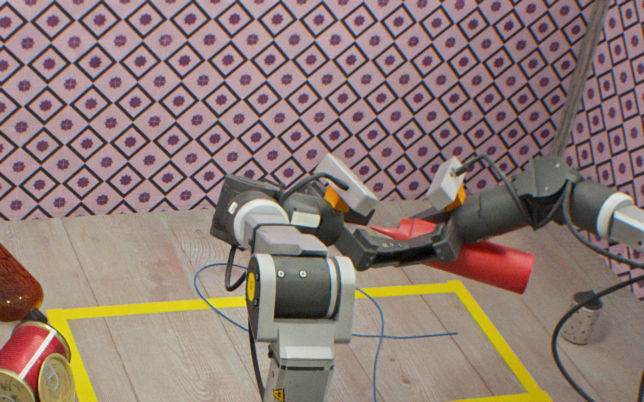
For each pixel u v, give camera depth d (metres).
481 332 1.968
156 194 2.092
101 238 2.031
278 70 2.003
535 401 1.848
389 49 2.037
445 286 2.056
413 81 2.093
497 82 2.145
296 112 2.067
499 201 1.469
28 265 1.948
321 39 1.987
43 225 2.040
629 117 2.073
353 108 2.095
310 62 2.010
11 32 1.820
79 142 1.982
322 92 2.055
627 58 2.053
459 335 1.953
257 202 1.317
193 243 2.054
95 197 2.059
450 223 1.512
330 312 1.182
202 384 1.778
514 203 1.458
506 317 2.011
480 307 2.022
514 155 2.266
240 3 1.902
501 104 2.180
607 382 1.912
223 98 2.008
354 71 2.046
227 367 1.815
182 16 1.888
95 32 1.862
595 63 2.142
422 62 2.073
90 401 1.718
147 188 2.079
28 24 1.820
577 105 2.206
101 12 1.843
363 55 2.030
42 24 1.827
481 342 1.947
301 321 1.176
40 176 2.001
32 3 1.799
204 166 2.084
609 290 1.375
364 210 1.434
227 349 1.847
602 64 2.123
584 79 2.171
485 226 1.487
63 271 1.947
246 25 1.931
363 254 1.438
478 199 1.489
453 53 2.078
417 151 2.195
